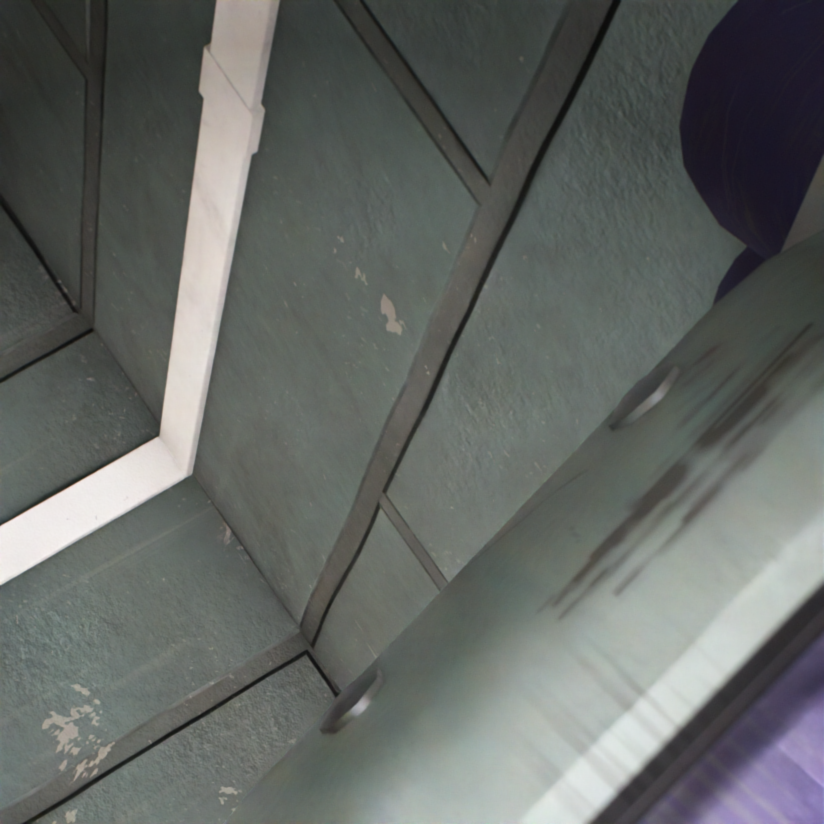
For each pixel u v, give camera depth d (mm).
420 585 708
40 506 877
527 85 458
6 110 838
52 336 905
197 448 866
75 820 845
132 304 832
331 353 659
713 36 90
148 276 790
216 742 864
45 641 865
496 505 607
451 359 576
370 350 627
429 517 663
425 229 545
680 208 430
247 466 815
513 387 550
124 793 852
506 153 483
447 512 646
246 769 863
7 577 866
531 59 450
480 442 591
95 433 895
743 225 89
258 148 618
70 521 877
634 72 418
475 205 511
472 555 647
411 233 554
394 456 660
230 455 828
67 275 897
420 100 507
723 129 88
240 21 568
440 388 595
